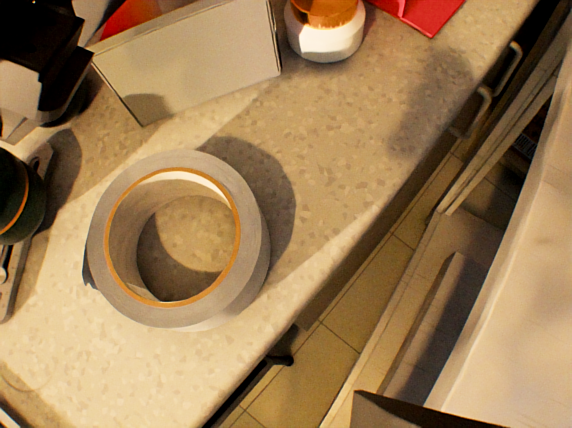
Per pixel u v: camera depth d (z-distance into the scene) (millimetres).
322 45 318
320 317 1158
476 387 240
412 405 63
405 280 1031
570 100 289
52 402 280
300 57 343
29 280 308
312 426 1075
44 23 104
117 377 282
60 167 334
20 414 278
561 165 275
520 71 814
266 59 315
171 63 282
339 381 1104
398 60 336
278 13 359
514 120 622
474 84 326
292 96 333
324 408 1086
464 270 915
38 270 310
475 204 1209
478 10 346
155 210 314
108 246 263
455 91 324
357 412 71
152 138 333
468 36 338
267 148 322
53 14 107
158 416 273
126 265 284
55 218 321
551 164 276
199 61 291
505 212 1194
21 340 295
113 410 276
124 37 248
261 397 1108
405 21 343
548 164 277
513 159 1092
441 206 1032
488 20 342
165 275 301
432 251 1034
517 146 1063
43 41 101
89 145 337
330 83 334
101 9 166
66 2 111
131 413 274
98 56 249
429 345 876
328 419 952
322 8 296
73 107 328
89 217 319
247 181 316
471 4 348
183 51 276
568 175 273
